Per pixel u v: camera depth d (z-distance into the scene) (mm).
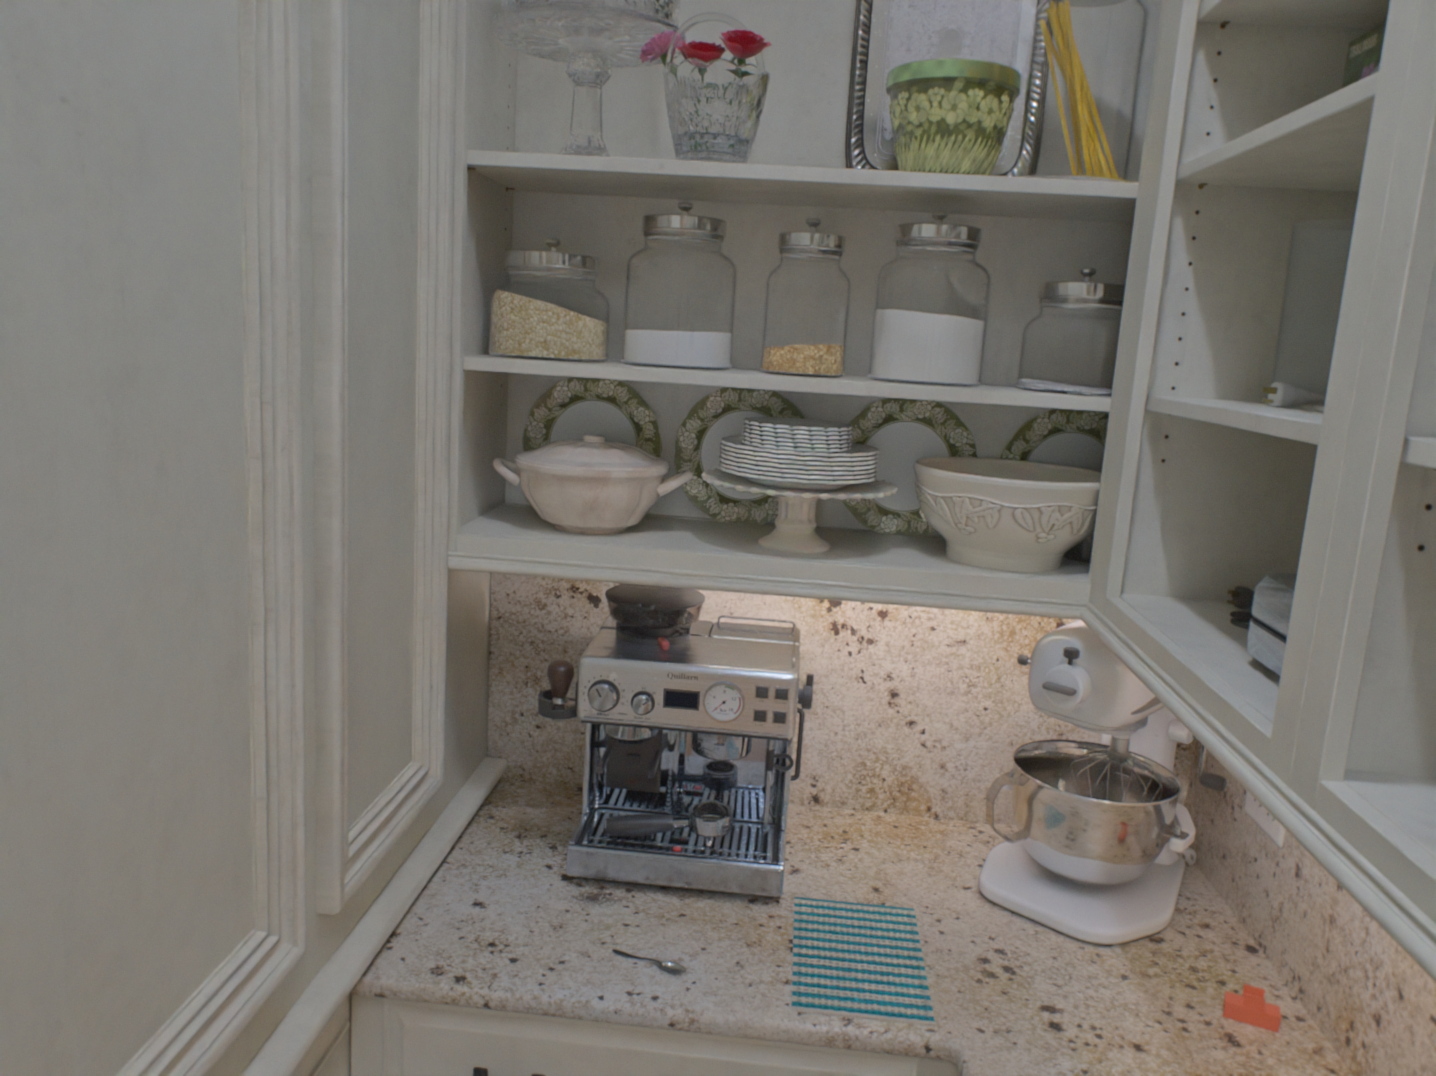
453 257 1509
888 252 1752
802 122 1729
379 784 1442
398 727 1498
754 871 1562
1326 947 1359
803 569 1542
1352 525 816
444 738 1613
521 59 1750
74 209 766
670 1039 1346
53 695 783
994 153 1521
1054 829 1567
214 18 922
